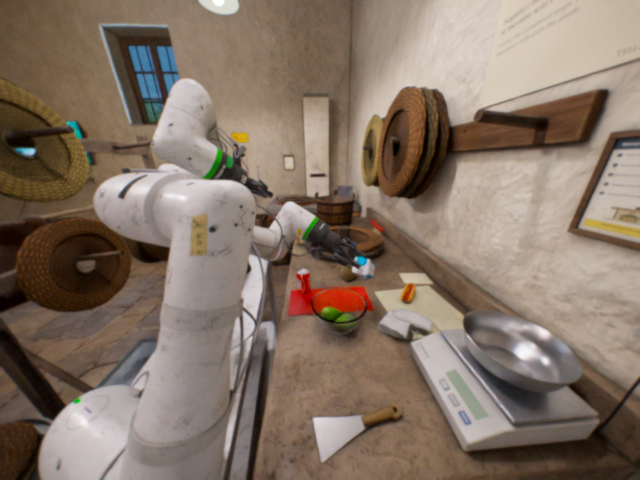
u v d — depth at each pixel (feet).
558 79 1.820
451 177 3.255
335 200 7.325
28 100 3.287
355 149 9.668
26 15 8.596
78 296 3.748
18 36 8.809
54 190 3.519
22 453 2.772
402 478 1.340
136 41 9.847
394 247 4.957
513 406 1.457
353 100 9.708
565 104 1.707
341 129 10.948
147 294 7.693
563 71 1.783
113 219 1.017
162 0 8.706
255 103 10.264
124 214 0.962
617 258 1.522
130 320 6.406
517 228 2.250
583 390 1.624
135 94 10.576
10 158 3.063
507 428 1.386
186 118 1.674
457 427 1.504
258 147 10.995
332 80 10.133
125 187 0.982
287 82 10.037
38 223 3.819
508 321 1.943
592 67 1.603
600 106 1.557
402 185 3.440
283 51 9.592
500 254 2.465
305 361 2.143
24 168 3.213
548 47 1.885
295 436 1.555
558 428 1.403
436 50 3.510
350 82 10.194
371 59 6.897
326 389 1.874
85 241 3.981
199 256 0.830
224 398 0.954
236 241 0.910
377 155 4.641
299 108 10.469
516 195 2.246
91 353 5.300
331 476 1.354
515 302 2.305
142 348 5.402
